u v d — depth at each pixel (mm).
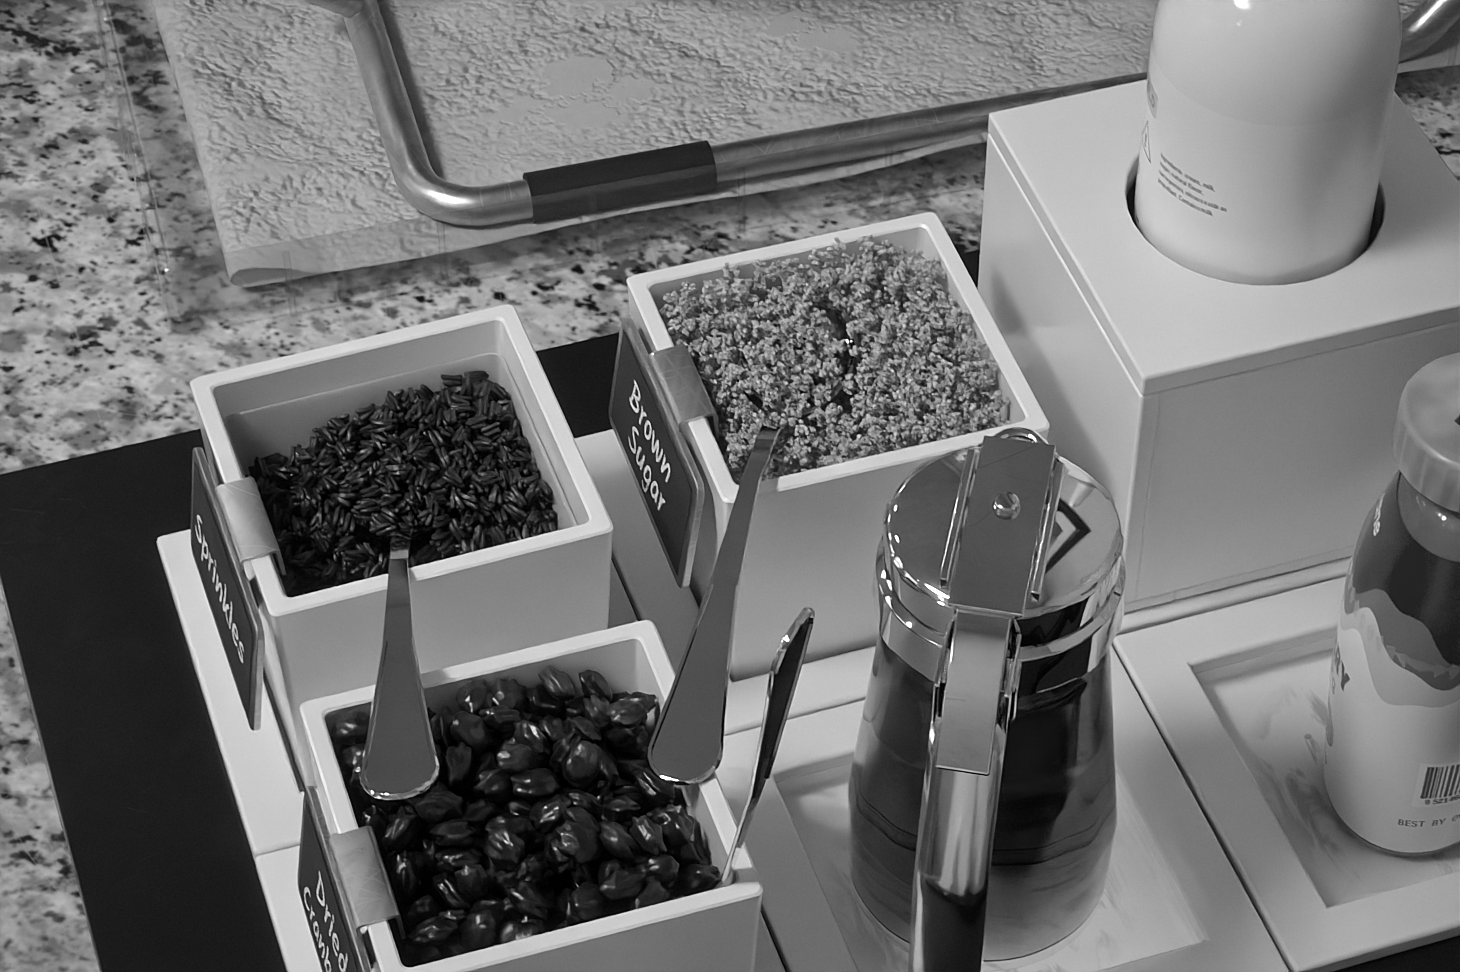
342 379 969
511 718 871
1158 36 930
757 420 944
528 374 957
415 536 945
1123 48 1220
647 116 1201
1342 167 931
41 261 1158
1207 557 987
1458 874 930
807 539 946
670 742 865
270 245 1147
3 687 1030
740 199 1179
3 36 1240
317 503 958
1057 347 989
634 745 880
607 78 1215
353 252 1151
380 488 952
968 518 847
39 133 1203
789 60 1221
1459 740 906
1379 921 919
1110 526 848
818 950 913
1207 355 932
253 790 950
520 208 1152
